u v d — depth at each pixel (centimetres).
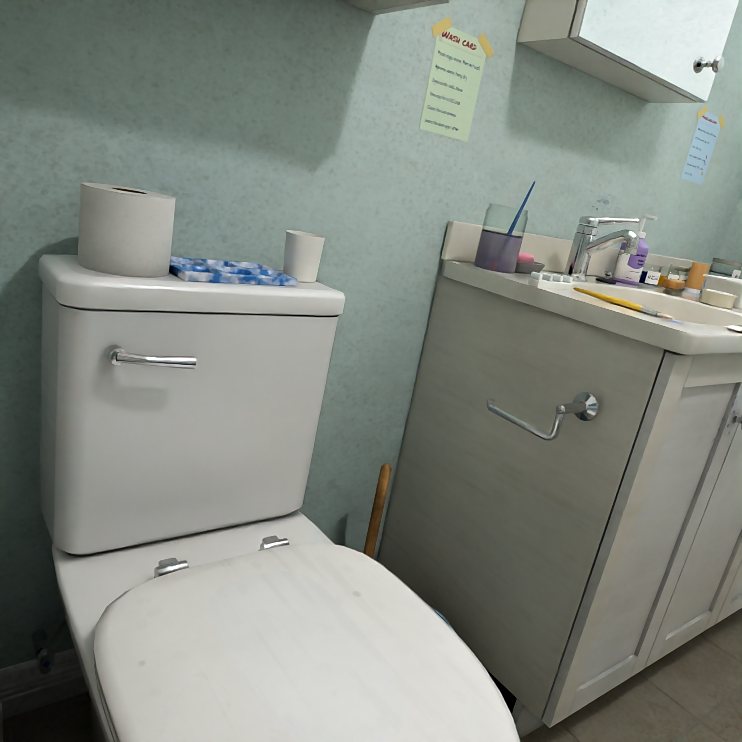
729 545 136.1
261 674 62.7
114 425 77.3
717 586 141.4
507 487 114.3
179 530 88.6
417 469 134.5
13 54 74.3
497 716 63.7
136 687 59.0
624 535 99.2
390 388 130.8
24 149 78.2
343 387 123.0
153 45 82.7
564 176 140.2
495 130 123.4
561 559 105.3
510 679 115.2
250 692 60.3
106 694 58.6
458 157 120.2
